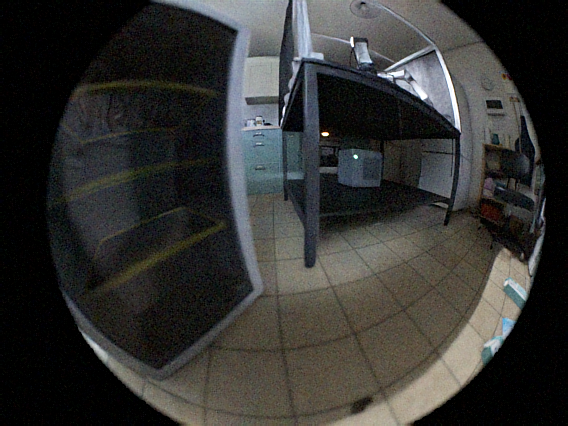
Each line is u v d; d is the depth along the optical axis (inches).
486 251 11.54
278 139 64.03
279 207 52.18
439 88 20.08
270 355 8.26
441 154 38.68
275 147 65.03
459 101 20.63
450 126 18.34
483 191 24.22
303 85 14.15
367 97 20.61
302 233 33.35
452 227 27.27
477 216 29.81
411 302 11.74
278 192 74.77
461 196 35.11
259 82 60.66
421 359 3.82
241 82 8.98
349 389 3.88
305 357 8.12
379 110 25.91
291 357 8.15
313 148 16.19
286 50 19.46
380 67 61.96
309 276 19.98
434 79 19.86
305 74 12.89
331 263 22.64
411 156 78.06
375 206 23.47
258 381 5.17
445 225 29.43
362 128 46.64
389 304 12.74
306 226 19.44
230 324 11.31
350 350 8.23
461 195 34.90
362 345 8.46
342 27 31.40
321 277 19.62
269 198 64.81
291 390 4.48
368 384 3.84
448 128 18.41
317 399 3.37
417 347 5.50
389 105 21.65
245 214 12.78
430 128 26.42
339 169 48.10
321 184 45.78
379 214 42.75
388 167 84.35
